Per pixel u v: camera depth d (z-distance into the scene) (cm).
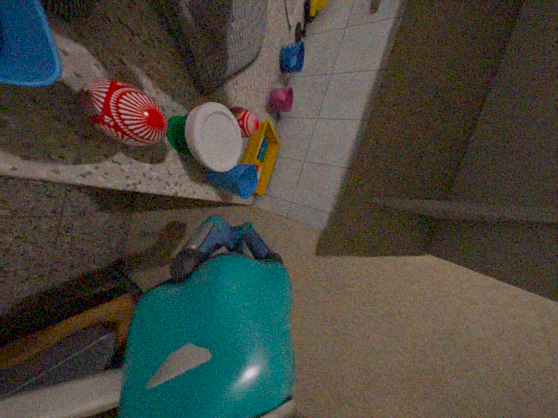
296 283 43.3
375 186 36.7
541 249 16.4
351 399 36.1
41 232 57.5
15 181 49.6
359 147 38.0
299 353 41.8
